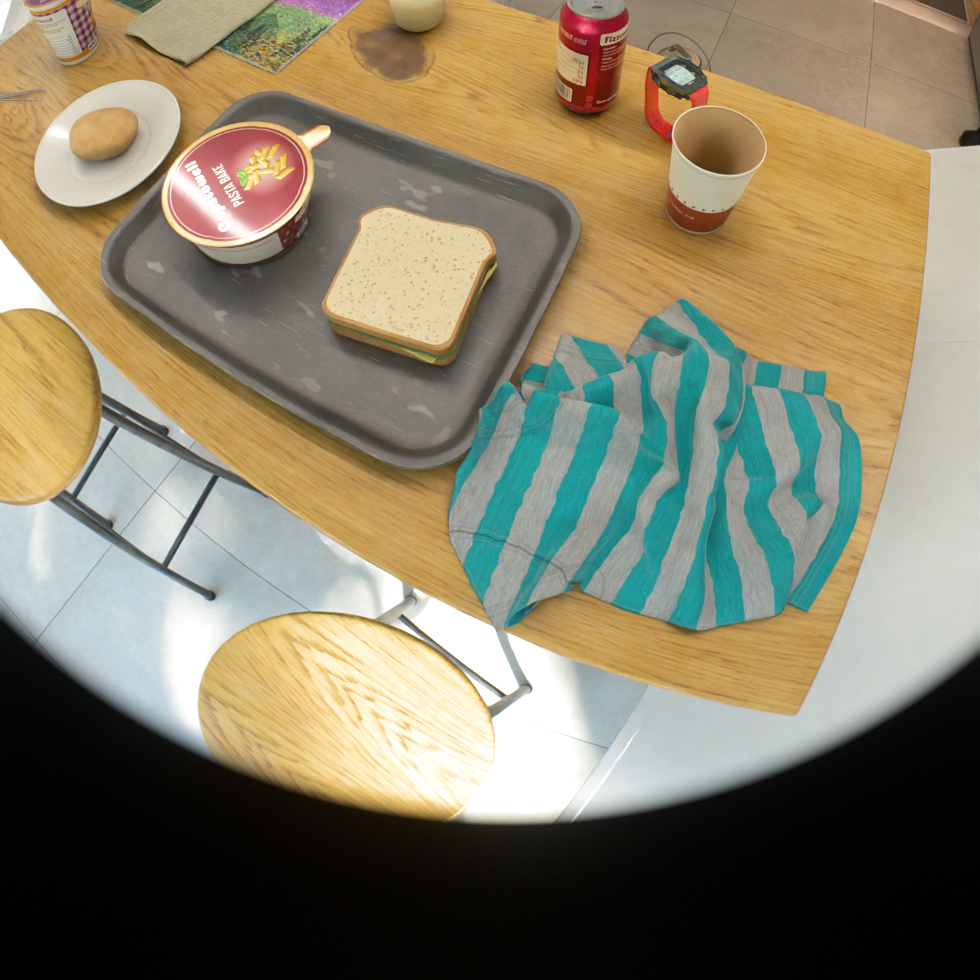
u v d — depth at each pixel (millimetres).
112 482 1105
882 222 559
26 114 657
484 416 408
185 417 415
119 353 448
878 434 402
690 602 308
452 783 356
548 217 566
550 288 494
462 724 418
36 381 674
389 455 390
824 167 614
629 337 485
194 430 408
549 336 486
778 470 378
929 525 460
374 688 447
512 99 685
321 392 441
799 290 510
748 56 2270
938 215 801
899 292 499
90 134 578
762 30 2391
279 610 950
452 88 696
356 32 768
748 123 533
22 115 655
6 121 647
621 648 300
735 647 291
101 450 983
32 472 569
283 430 418
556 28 776
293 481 388
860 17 2490
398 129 651
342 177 599
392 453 393
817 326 482
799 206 578
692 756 349
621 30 599
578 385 438
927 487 499
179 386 434
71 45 707
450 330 451
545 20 788
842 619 423
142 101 660
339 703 428
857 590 443
